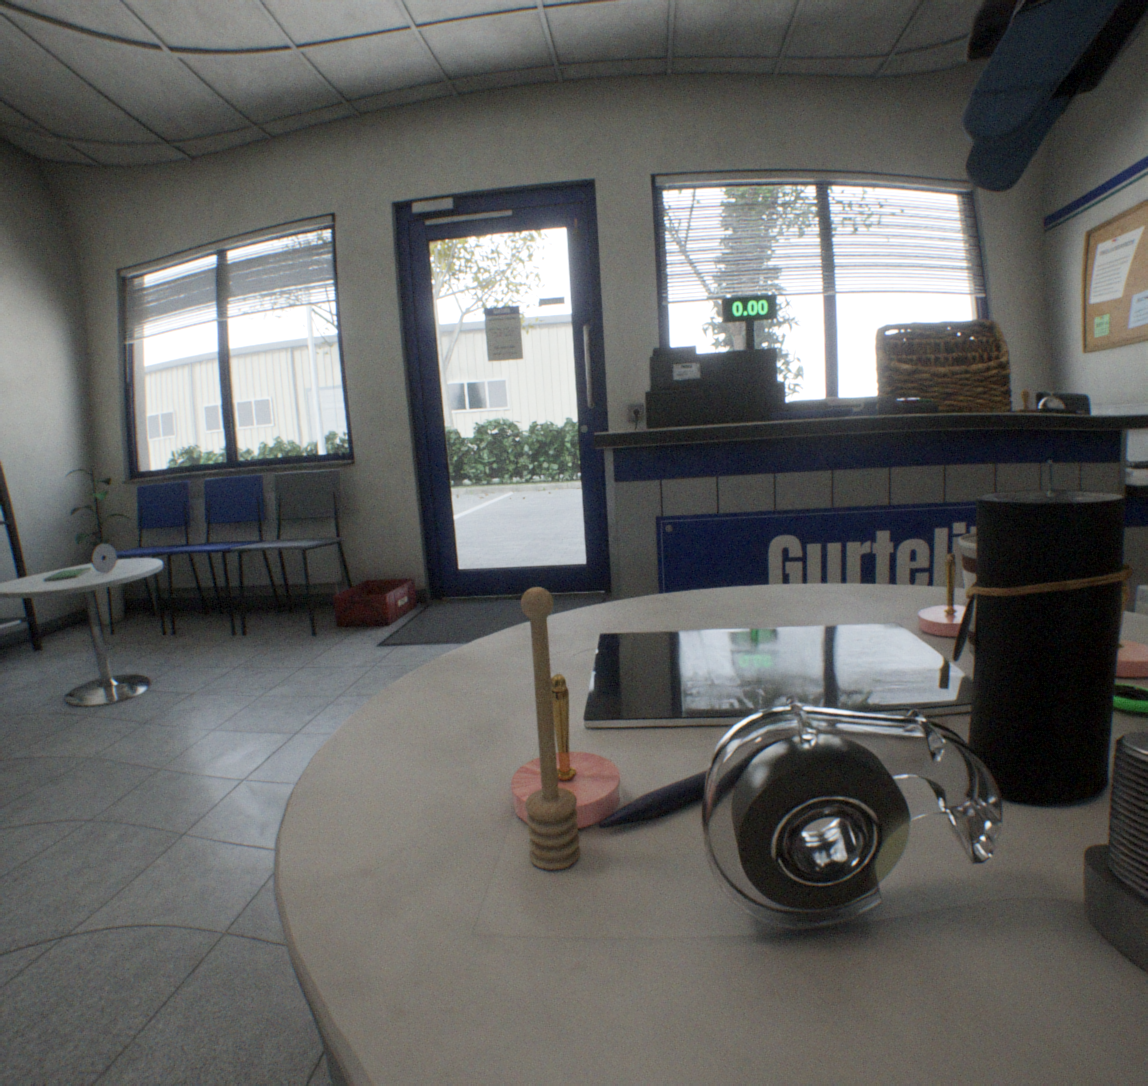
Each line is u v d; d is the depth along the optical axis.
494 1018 0.176
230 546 3.421
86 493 3.900
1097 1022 0.165
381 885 0.245
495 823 0.287
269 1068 0.868
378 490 3.837
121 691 2.485
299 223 3.626
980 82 0.346
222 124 3.258
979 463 1.436
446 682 0.465
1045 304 3.323
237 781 1.811
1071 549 0.233
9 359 3.352
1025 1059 0.154
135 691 2.514
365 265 3.630
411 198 3.547
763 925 0.212
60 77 3.040
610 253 3.511
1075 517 0.231
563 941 0.212
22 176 3.600
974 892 0.206
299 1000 0.978
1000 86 0.341
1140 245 2.667
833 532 1.489
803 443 1.464
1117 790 0.178
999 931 0.186
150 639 3.369
